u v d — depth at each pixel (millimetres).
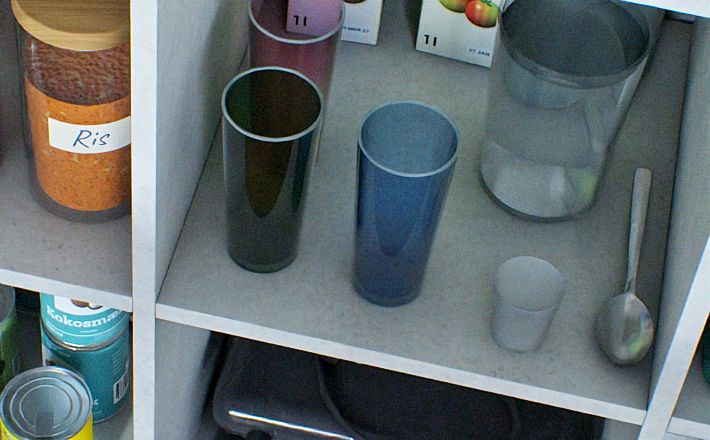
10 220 1269
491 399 1495
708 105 1225
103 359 1527
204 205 1293
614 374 1226
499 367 1221
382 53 1409
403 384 1497
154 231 1177
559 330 1246
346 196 1310
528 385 1214
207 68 1244
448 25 1386
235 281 1250
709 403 1217
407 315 1243
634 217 1312
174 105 1150
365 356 1227
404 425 1471
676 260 1222
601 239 1303
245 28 1377
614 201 1328
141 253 1196
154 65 1067
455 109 1376
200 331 1474
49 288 1244
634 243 1290
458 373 1219
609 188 1336
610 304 1251
